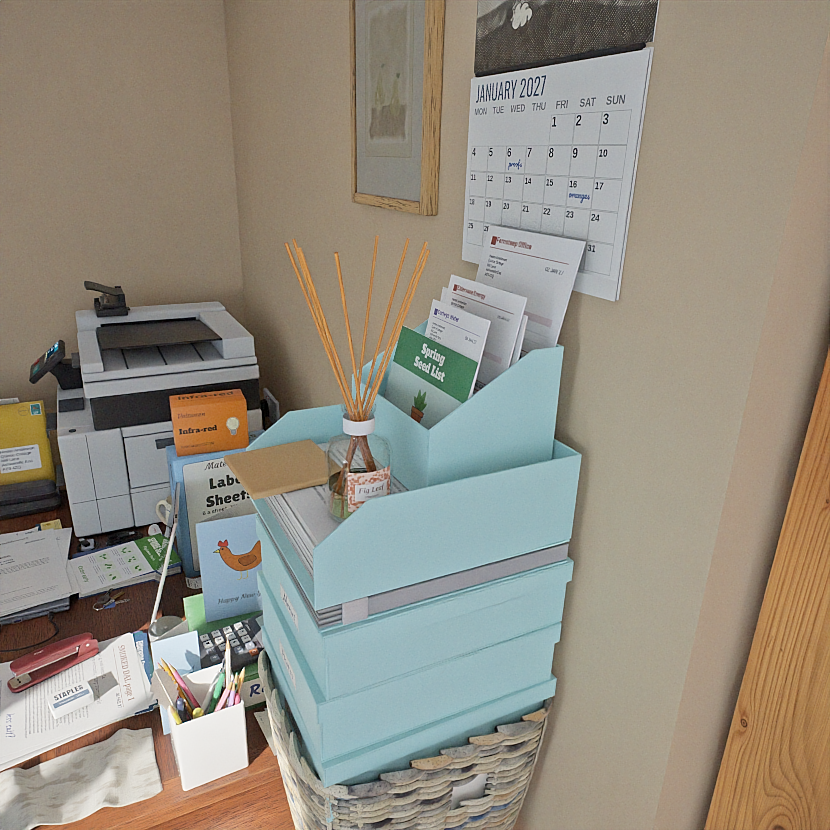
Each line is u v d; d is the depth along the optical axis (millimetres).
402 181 1015
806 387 584
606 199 653
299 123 1453
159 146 1935
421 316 1060
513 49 754
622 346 671
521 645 774
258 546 1221
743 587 649
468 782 793
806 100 474
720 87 533
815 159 492
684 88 563
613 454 705
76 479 1561
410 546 650
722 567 621
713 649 663
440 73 898
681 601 648
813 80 468
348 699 684
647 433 657
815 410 562
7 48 1709
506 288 782
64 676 1189
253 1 1629
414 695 730
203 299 2135
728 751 699
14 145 1783
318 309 571
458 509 662
